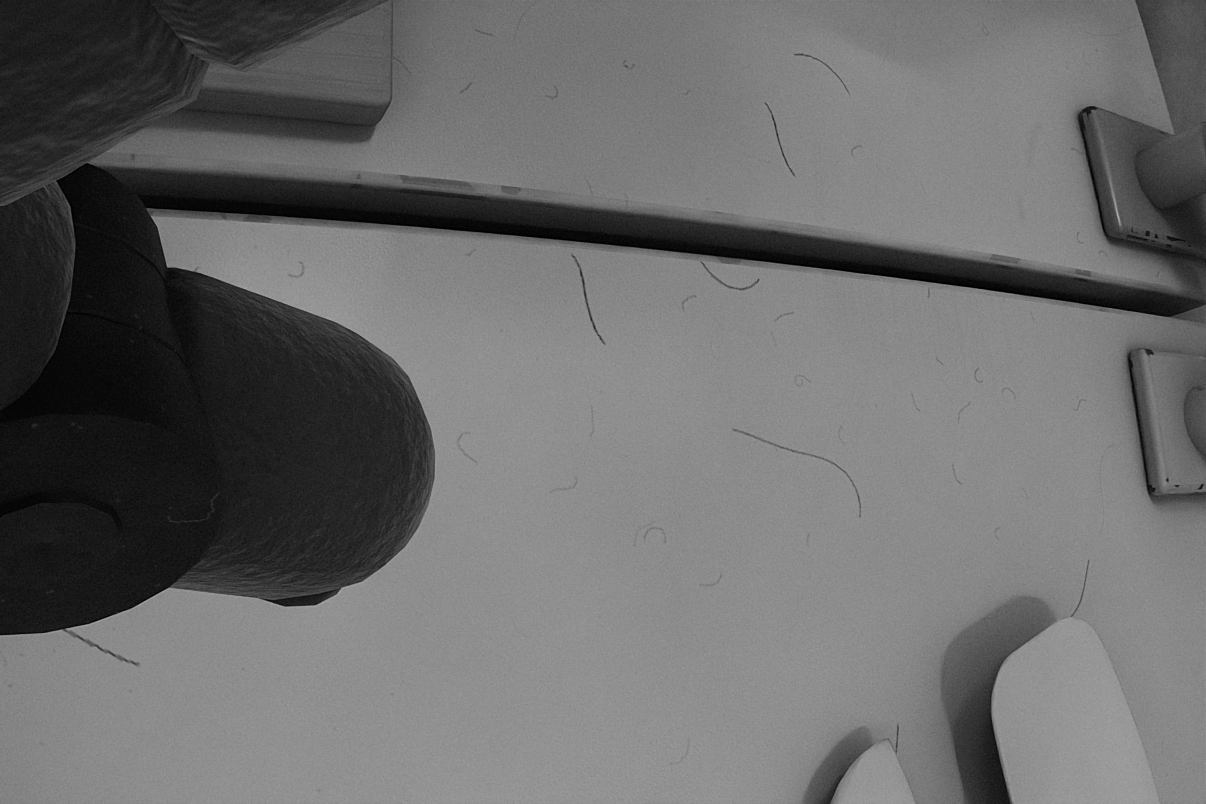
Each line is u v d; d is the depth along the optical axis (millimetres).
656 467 242
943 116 312
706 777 232
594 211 251
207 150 209
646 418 243
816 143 285
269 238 212
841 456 267
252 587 78
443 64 238
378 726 202
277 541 73
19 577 60
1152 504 323
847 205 285
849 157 290
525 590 222
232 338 69
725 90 274
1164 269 353
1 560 58
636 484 239
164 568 68
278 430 70
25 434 52
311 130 220
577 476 233
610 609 230
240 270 208
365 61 214
